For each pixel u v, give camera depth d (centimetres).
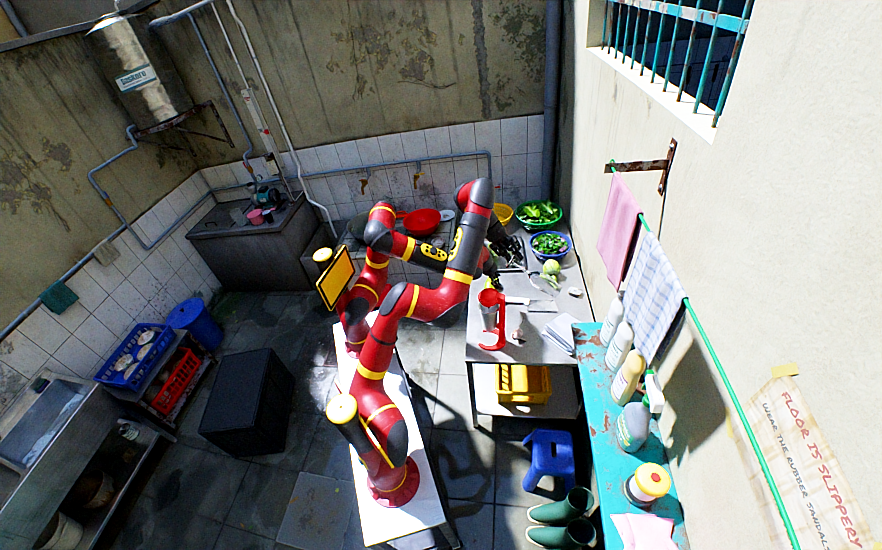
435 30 215.1
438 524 110.6
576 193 188.0
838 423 35.7
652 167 84.2
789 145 43.8
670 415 83.4
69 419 170.8
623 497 79.5
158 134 290.1
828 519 34.9
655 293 61.7
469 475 184.2
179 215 314.4
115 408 197.5
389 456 100.7
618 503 78.9
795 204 43.6
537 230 206.0
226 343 309.8
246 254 320.1
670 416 83.3
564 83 198.1
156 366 240.6
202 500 203.8
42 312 203.3
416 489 118.8
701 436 68.4
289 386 251.6
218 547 180.7
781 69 43.4
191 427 248.2
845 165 34.8
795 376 43.7
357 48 232.4
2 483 165.7
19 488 143.3
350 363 169.6
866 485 30.6
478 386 202.5
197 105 276.9
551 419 196.0
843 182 35.3
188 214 324.7
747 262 55.1
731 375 59.3
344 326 157.5
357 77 246.7
